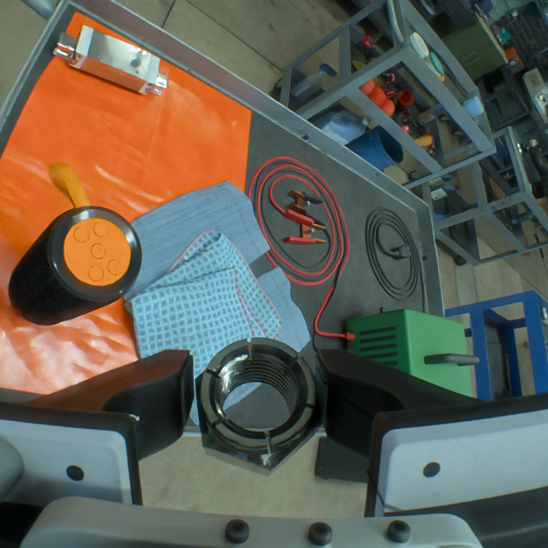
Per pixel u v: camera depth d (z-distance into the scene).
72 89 0.448
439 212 2.912
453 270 3.091
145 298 0.397
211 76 0.609
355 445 0.101
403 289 0.807
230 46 2.081
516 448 0.055
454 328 0.645
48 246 0.226
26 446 0.052
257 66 2.184
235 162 0.596
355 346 0.598
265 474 0.111
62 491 0.052
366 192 0.831
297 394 0.112
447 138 4.135
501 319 1.899
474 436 0.055
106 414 0.061
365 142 2.150
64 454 0.052
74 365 0.353
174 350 0.126
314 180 0.715
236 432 0.100
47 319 0.295
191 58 0.577
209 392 0.107
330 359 0.119
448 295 2.881
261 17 2.399
